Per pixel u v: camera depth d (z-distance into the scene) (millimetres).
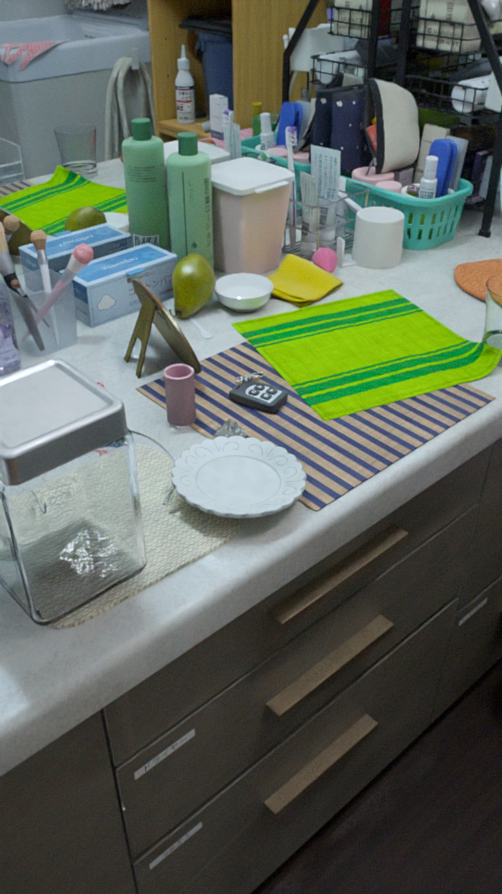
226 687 810
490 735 1416
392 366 960
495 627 1357
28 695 573
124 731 711
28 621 632
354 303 1109
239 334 1035
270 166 1141
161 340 1022
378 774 1354
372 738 1178
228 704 823
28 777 644
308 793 1098
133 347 961
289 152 1176
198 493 725
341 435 842
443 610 1141
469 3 1178
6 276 958
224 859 1000
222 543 704
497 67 1187
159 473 784
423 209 1224
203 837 927
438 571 1060
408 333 1036
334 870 1219
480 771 1358
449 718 1446
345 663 928
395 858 1235
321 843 1255
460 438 851
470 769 1361
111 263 1073
